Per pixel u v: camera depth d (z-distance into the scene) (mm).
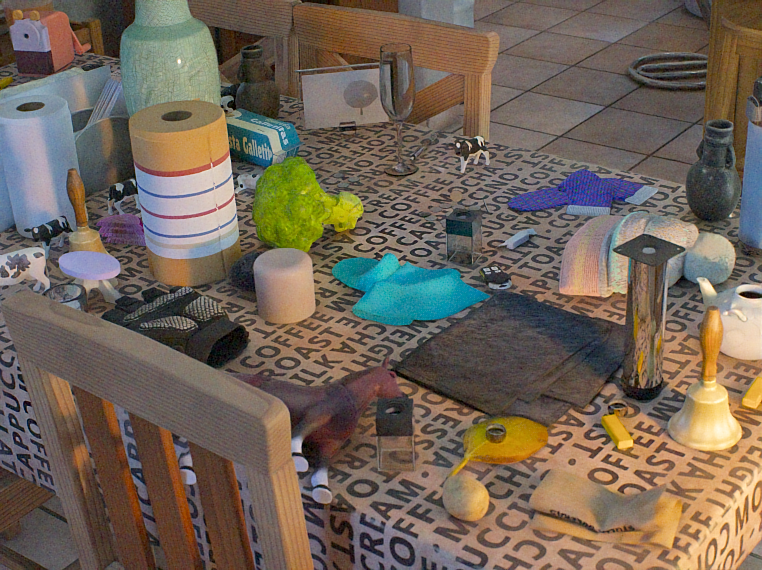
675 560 1282
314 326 1741
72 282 1851
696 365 1606
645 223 1804
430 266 1881
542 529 1337
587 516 1333
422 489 1409
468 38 2399
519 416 1518
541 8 5779
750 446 1445
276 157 2223
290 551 1311
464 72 2428
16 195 2006
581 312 1739
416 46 2475
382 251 1933
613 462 1436
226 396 1248
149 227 1844
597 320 1673
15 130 1946
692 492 1378
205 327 1677
